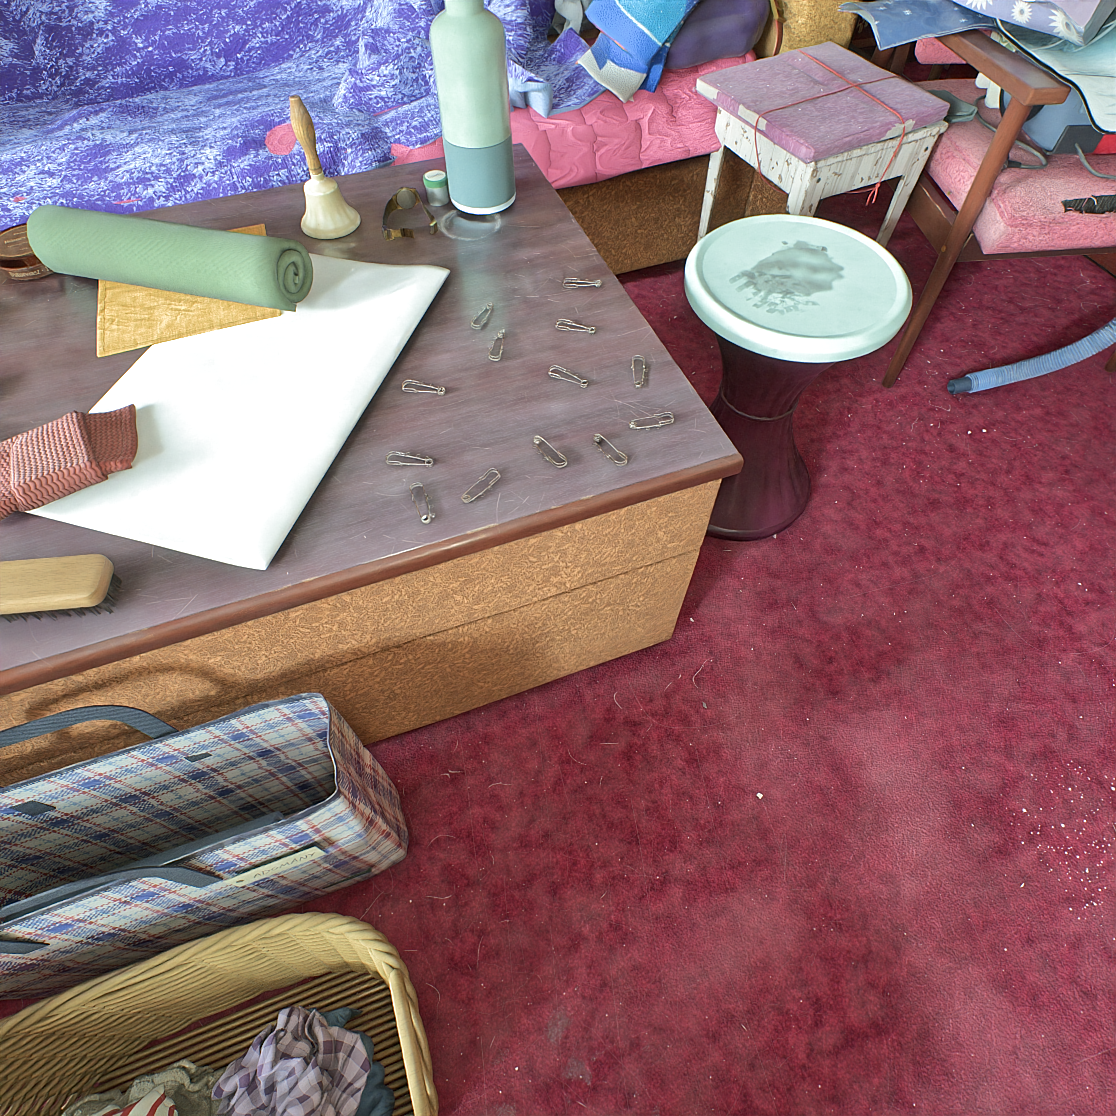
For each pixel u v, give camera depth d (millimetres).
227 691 718
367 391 727
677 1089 780
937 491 1281
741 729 1020
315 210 894
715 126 1295
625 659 1085
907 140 1159
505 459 688
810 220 995
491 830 938
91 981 629
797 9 1255
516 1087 781
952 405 1411
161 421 717
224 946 646
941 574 1176
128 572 611
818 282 916
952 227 1185
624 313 822
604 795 965
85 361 772
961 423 1382
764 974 843
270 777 834
